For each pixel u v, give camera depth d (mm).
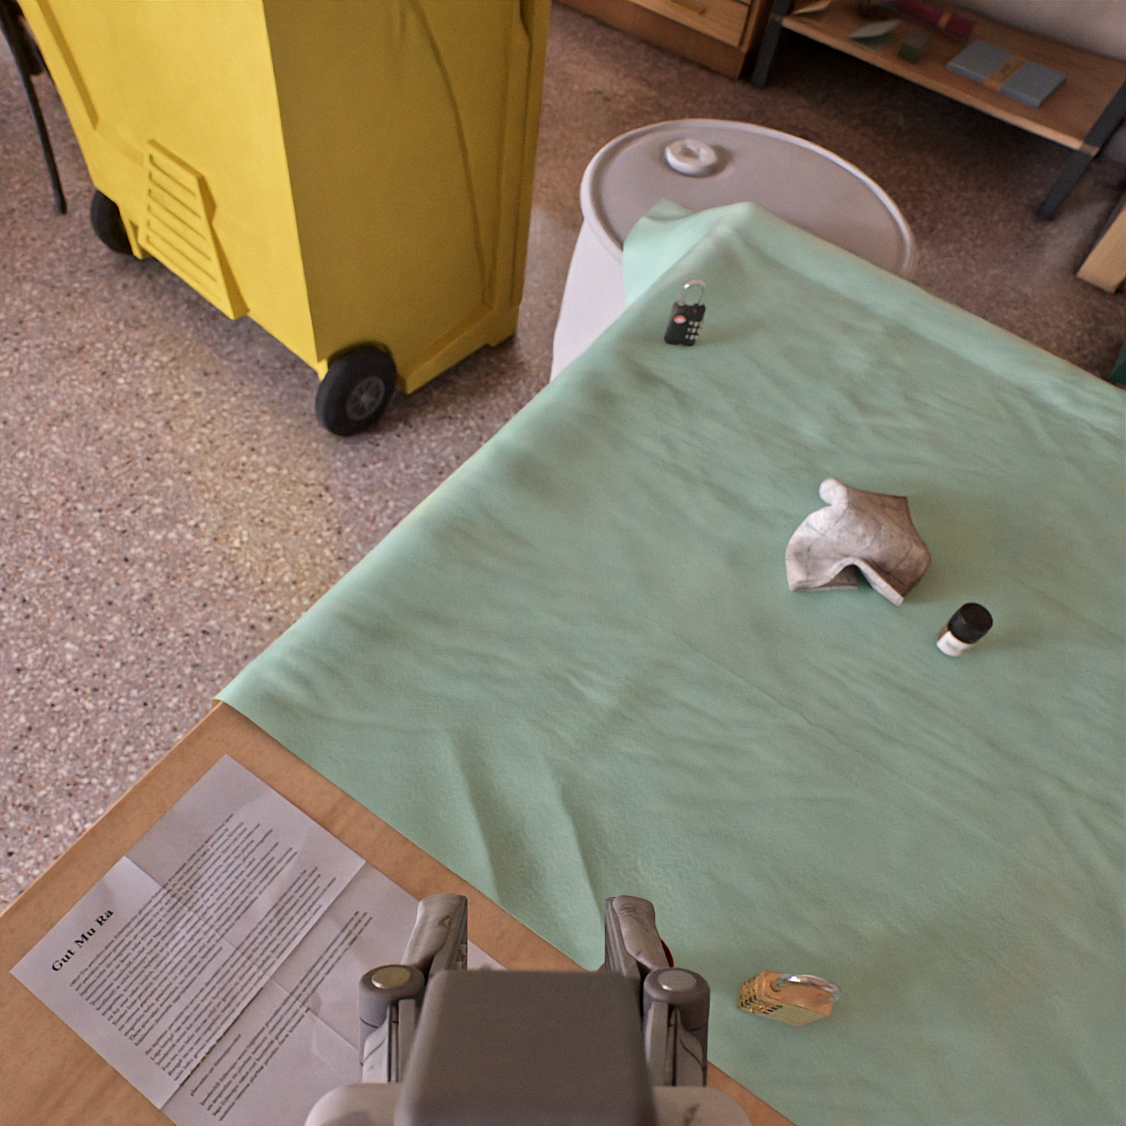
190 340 1962
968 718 653
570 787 587
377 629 630
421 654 627
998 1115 510
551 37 2902
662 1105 136
